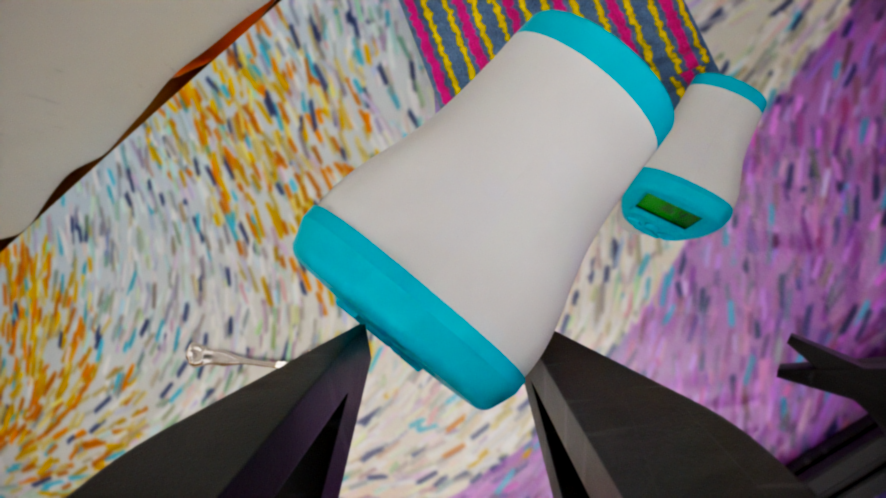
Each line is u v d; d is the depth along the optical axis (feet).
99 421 1.554
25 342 1.594
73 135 1.394
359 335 0.425
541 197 0.306
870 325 1.205
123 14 1.206
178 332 1.504
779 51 1.229
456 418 1.372
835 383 0.334
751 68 1.240
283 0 1.435
